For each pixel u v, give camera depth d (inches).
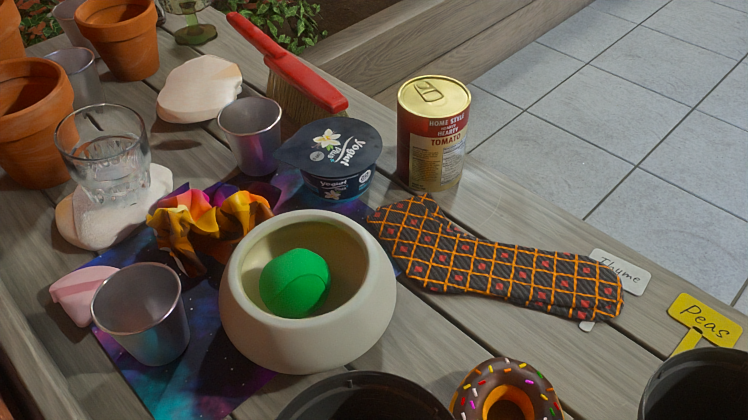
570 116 81.39
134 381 19.82
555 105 83.30
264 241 21.84
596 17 101.61
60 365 20.38
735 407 16.17
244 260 21.40
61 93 24.57
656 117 80.89
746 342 20.53
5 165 25.33
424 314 21.64
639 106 82.79
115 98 32.04
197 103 29.19
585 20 100.91
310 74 29.05
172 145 29.01
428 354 20.45
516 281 22.24
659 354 20.35
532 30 93.39
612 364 20.03
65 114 25.36
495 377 18.27
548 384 18.05
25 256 24.00
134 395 19.54
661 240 64.85
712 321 21.09
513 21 87.31
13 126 23.30
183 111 28.68
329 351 17.89
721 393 16.15
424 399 14.80
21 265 23.66
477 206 25.59
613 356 20.25
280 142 26.90
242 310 18.01
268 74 33.46
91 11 32.11
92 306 18.47
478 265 22.82
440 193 26.21
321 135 25.46
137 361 20.36
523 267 22.71
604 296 21.57
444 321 21.41
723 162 73.97
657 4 104.75
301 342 17.60
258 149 25.61
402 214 24.83
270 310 19.78
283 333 17.54
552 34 97.66
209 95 29.70
